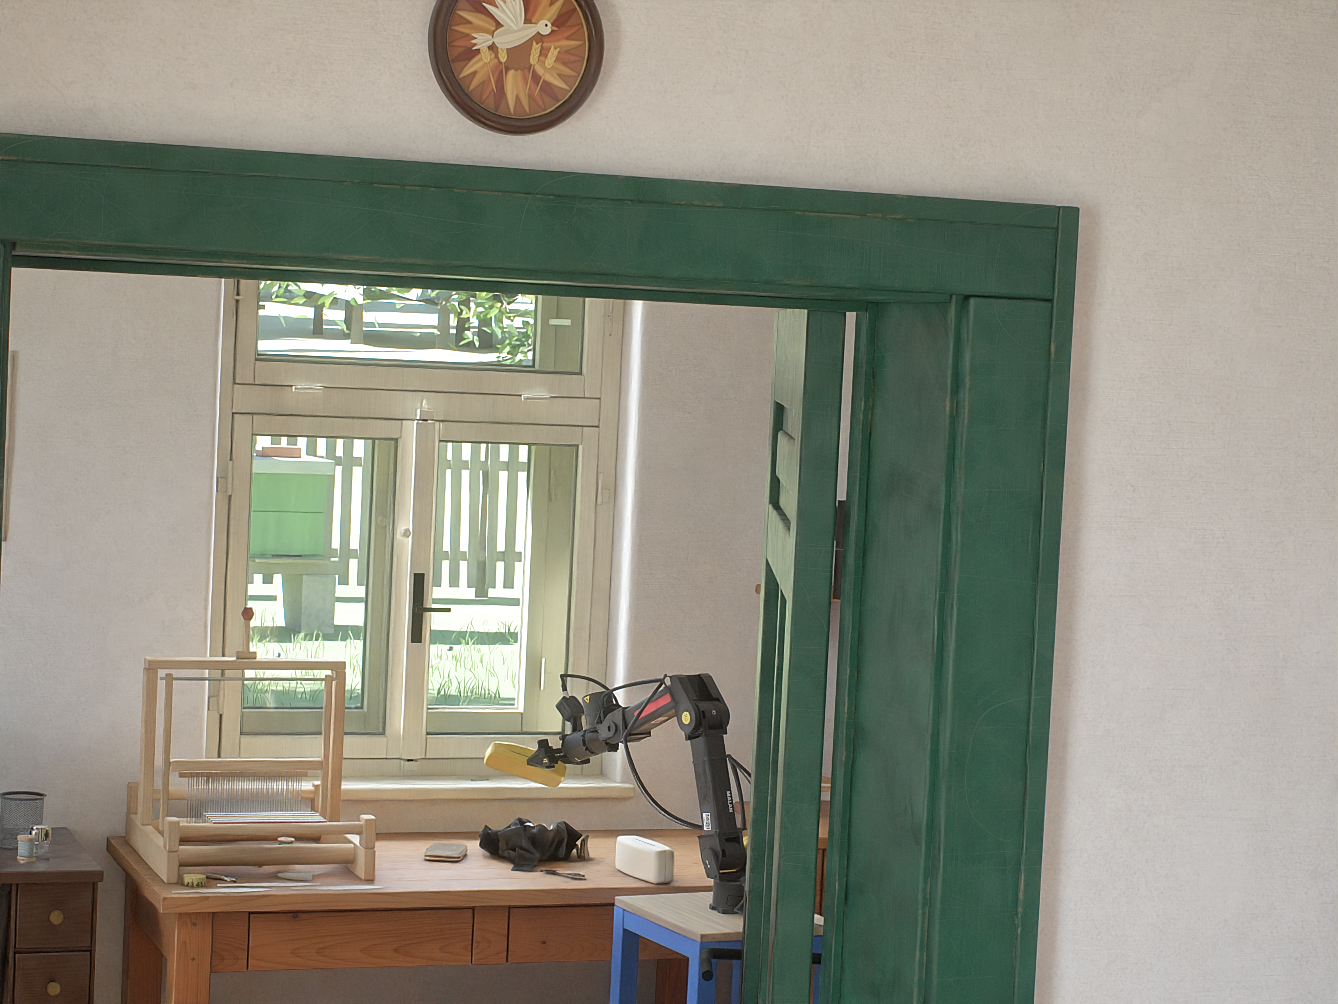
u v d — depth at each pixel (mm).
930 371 2755
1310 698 2882
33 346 5830
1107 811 2813
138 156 2420
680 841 6221
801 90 2649
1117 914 2825
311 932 5522
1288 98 2823
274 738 6157
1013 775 2749
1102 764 2807
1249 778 2864
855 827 2891
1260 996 2887
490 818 6233
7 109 2409
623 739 5698
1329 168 2844
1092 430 2777
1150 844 2832
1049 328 2727
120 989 5987
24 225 2399
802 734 2965
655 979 6391
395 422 6196
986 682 2732
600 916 5720
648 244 2585
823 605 2957
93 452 5887
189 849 5576
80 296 5855
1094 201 2759
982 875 2746
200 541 5975
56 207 2406
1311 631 2876
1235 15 2796
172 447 5941
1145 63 2767
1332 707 2891
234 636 6110
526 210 2545
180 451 5947
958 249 2689
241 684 6125
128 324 5892
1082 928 2813
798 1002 2982
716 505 6357
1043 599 2739
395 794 6121
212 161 2442
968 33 2702
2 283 2398
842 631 2933
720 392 6341
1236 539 2839
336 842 5821
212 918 5448
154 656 5960
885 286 2667
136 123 2446
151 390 5918
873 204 2650
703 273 2605
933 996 2739
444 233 2521
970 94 2707
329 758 5893
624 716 5718
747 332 6352
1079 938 2813
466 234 2528
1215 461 2825
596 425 6364
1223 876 2863
